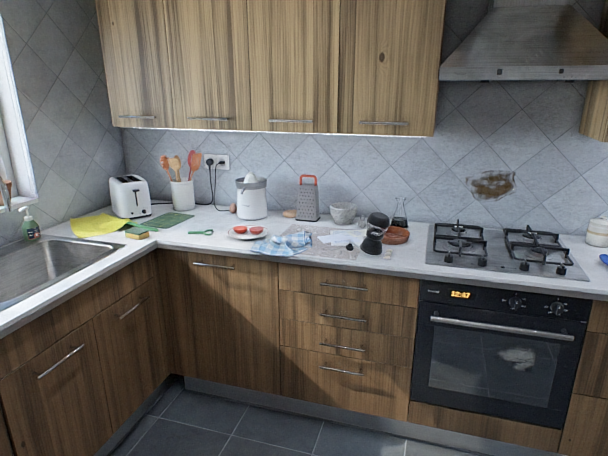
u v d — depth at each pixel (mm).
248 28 1864
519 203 2087
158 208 2501
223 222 2252
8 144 2051
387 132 1831
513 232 1979
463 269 1689
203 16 1904
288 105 1917
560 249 1770
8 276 1841
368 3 1702
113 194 2318
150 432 2108
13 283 1864
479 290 1678
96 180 2451
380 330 1858
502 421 1824
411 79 1741
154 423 2163
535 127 1969
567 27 1541
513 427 1818
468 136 2061
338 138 2241
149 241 1989
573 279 1593
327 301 1888
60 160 2205
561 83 1889
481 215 2155
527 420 1788
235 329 2080
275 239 1931
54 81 2129
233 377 2177
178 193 2409
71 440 1667
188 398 2332
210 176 2488
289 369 2061
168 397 2340
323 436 2082
